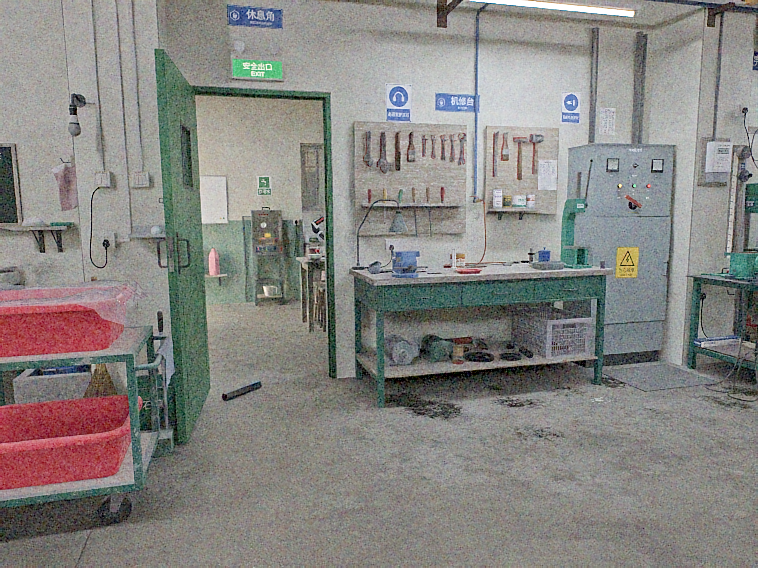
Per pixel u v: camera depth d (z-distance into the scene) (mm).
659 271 4222
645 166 4092
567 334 3757
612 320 4164
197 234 3416
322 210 7786
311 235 7681
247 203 7407
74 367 3253
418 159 3931
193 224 3282
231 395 3563
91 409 2468
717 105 3959
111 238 3027
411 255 3285
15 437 2385
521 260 4231
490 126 4045
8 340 1974
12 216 3328
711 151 3976
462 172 4032
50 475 2071
